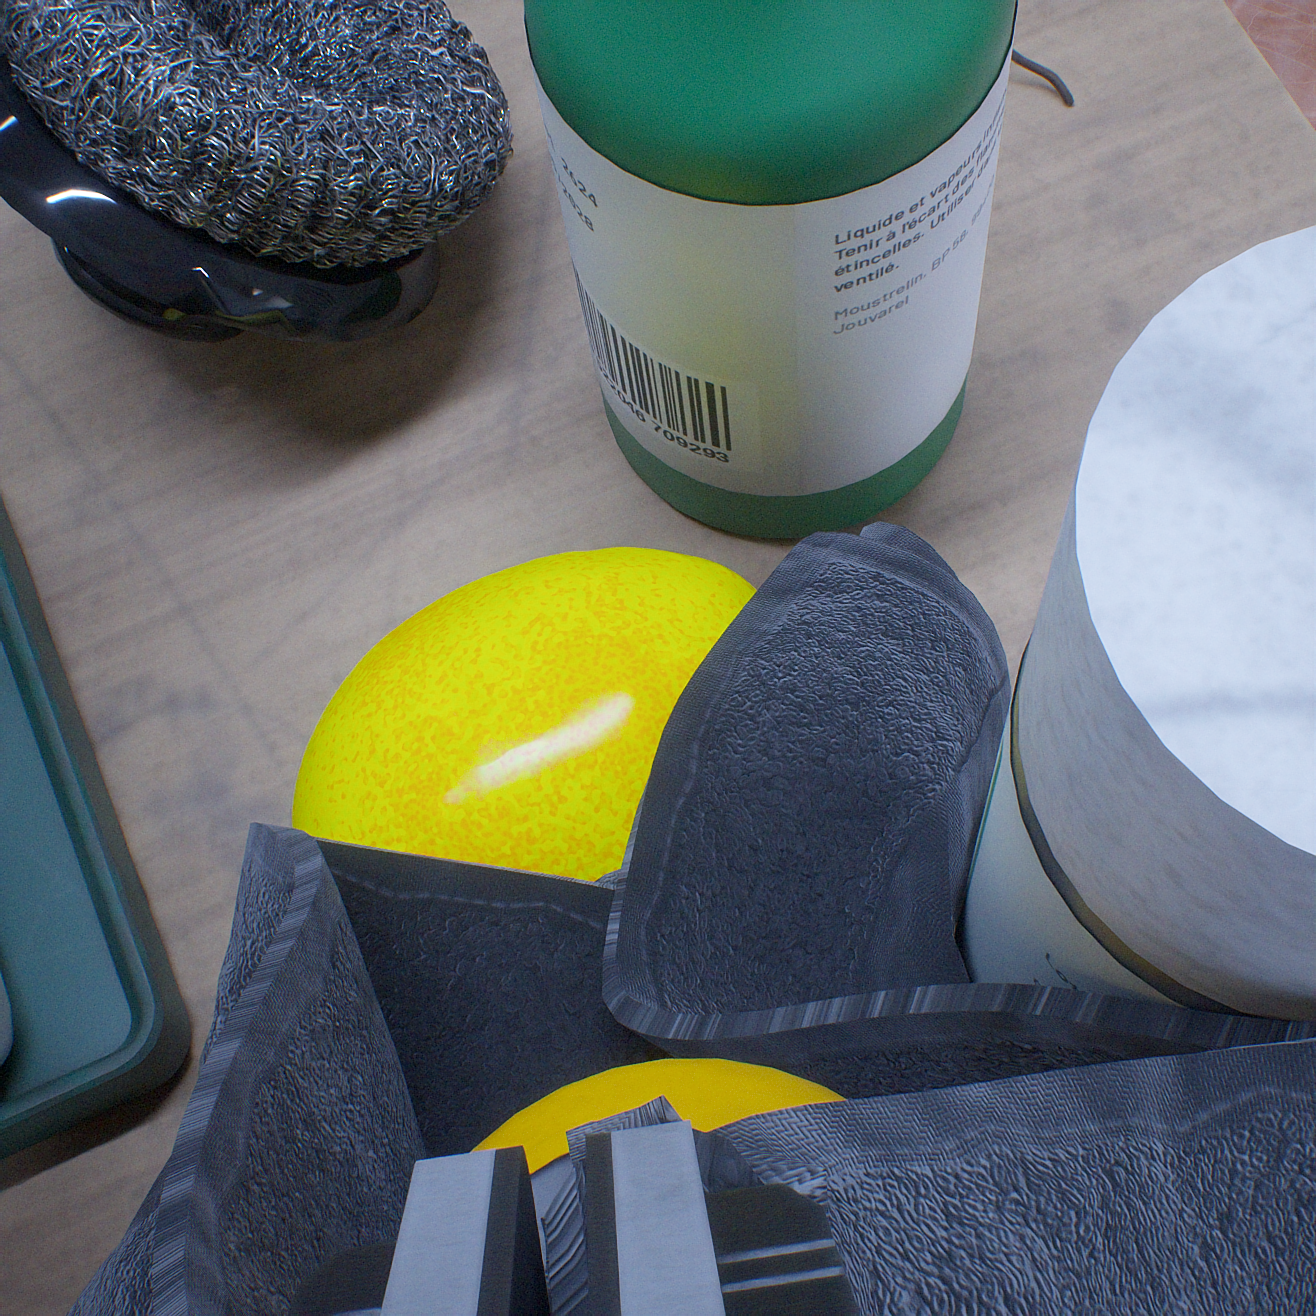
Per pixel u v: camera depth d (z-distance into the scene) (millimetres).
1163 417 179
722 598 327
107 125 342
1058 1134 170
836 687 303
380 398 411
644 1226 111
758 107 274
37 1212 355
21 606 375
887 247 305
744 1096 223
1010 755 229
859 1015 250
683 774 296
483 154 378
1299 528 174
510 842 304
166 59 338
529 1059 295
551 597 320
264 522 402
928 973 288
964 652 317
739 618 315
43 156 353
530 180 429
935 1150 161
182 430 411
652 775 296
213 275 358
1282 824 165
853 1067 259
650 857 292
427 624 327
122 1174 357
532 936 296
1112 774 184
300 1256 228
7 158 354
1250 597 172
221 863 377
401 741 312
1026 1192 164
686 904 293
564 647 313
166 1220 206
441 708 311
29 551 403
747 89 273
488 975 296
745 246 298
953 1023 242
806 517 383
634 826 295
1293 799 165
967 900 294
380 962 299
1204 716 168
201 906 374
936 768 296
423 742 310
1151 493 176
